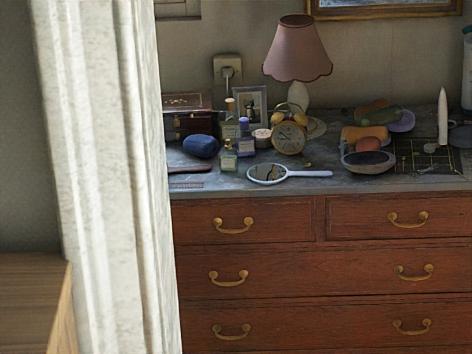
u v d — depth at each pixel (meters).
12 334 0.852
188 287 3.332
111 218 0.936
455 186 3.143
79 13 0.851
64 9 0.841
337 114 3.530
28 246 0.968
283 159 3.293
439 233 3.236
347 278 3.311
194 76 3.549
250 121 3.451
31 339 0.846
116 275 0.962
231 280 3.318
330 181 3.171
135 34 0.875
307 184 3.162
